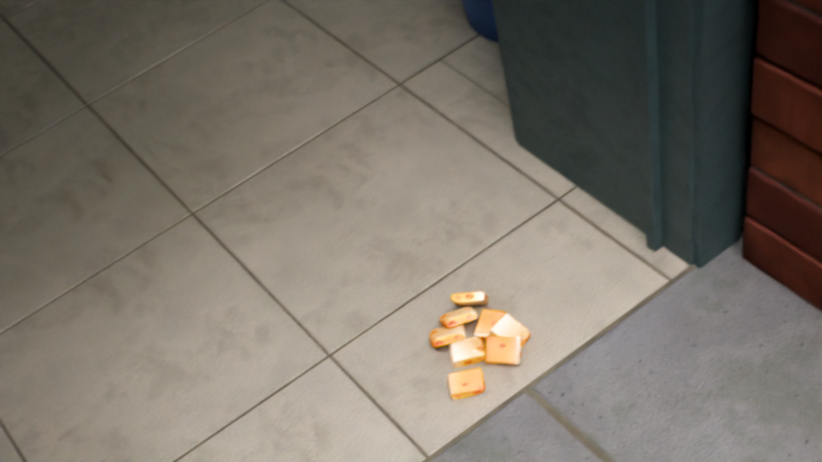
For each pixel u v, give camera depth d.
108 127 1.464
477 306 1.150
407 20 1.477
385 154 1.322
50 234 1.352
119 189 1.378
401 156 1.315
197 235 1.299
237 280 1.241
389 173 1.301
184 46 1.541
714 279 1.112
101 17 1.627
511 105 1.239
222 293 1.233
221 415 1.128
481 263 1.186
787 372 1.029
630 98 1.029
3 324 1.271
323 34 1.494
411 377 1.111
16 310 1.281
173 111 1.454
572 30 1.039
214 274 1.254
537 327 1.118
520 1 1.085
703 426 1.011
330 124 1.376
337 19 1.509
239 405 1.131
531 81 1.166
